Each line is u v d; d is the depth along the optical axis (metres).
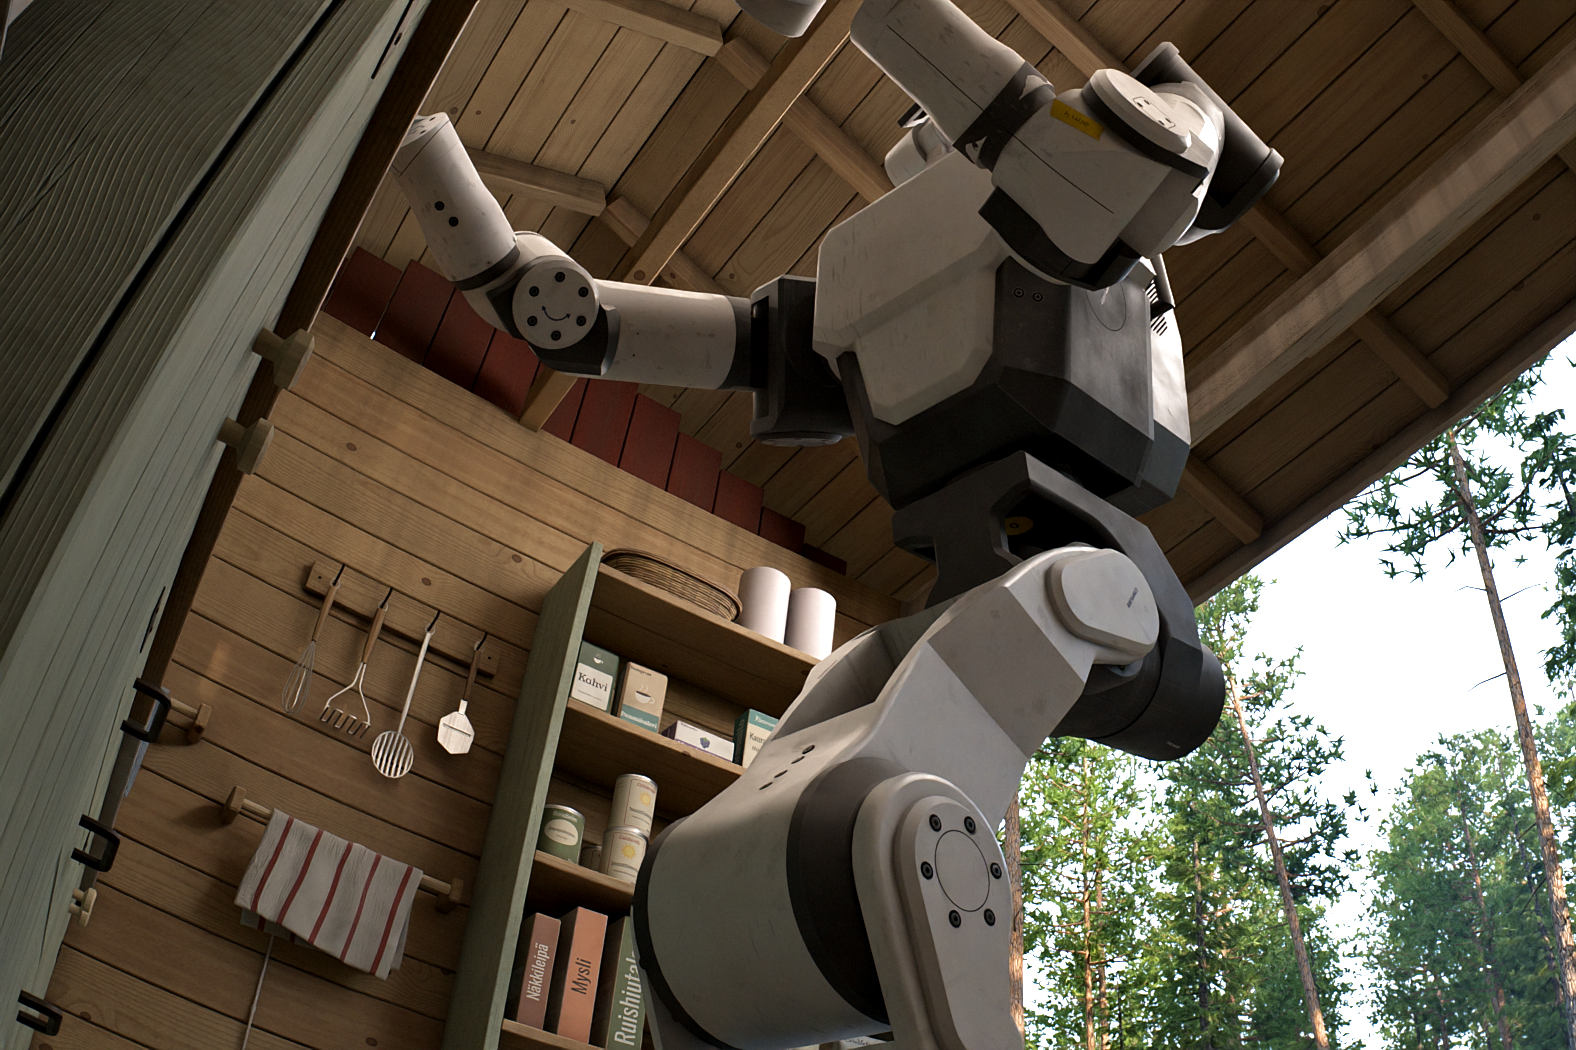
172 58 0.352
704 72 2.843
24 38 0.315
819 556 3.157
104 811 1.267
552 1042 1.687
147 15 0.354
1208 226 1.085
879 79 2.745
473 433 2.651
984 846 0.626
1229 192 1.101
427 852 1.990
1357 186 2.539
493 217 1.073
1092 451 1.023
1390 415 2.717
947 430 1.013
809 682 0.816
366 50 0.421
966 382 1.008
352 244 2.896
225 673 1.943
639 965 0.619
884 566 3.280
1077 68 2.603
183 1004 1.522
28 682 0.261
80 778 0.624
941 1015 0.536
